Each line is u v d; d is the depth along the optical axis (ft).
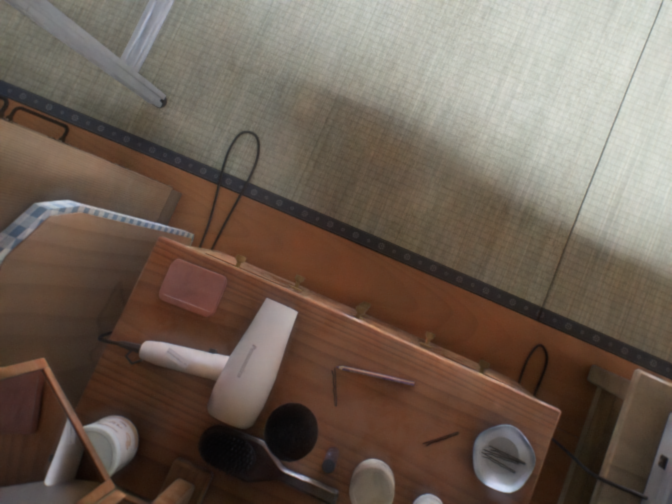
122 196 4.060
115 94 5.113
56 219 3.248
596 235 4.919
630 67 5.084
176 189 5.007
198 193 5.000
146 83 4.665
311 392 3.523
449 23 5.153
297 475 3.438
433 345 4.414
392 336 3.558
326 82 5.104
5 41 5.179
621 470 3.452
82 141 5.065
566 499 4.403
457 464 3.465
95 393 3.540
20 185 3.049
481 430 3.485
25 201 3.135
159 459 3.491
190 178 5.016
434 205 4.965
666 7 5.142
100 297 3.954
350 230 4.948
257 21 5.177
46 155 3.142
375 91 5.089
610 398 4.481
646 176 4.972
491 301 4.964
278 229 4.955
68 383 4.014
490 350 4.816
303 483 3.427
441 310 4.859
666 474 3.278
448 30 5.145
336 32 5.156
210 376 3.401
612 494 3.438
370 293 4.882
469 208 4.958
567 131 5.026
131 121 5.084
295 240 4.942
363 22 5.164
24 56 5.162
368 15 5.171
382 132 5.045
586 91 5.065
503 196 4.967
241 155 5.037
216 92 5.105
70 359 3.920
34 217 3.133
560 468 4.706
